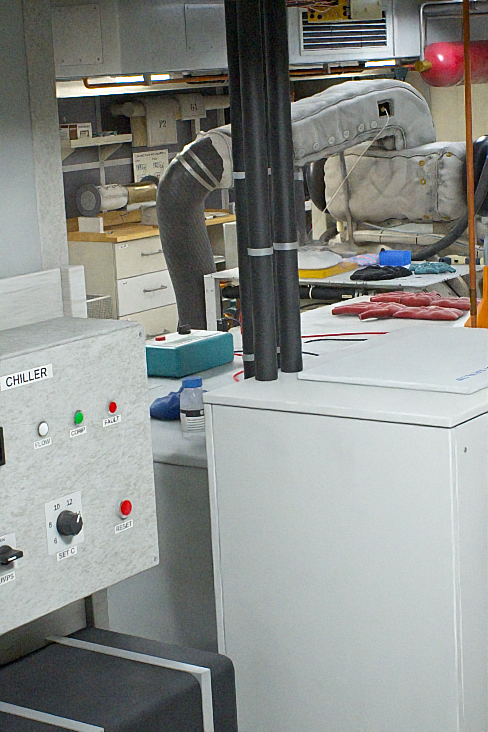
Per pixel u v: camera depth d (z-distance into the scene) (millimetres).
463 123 10414
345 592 2321
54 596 2129
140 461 2258
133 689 2100
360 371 2451
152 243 9213
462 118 10411
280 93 2440
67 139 9047
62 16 7139
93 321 2273
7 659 2296
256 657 2441
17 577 2068
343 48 8441
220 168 7254
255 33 2370
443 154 7630
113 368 2196
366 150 7871
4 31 2266
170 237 7466
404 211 7775
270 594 2403
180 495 2662
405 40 8981
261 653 2434
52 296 2322
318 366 2508
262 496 2378
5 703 2071
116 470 2217
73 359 2128
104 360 2180
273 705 2439
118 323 2243
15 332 2213
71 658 2222
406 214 7794
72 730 1980
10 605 2061
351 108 7583
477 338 2677
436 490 2199
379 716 2326
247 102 2388
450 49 8900
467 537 2232
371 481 2259
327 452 2294
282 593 2389
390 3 8822
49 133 2351
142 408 2254
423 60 8833
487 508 2277
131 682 2125
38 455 2085
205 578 2664
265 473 2366
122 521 2235
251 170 2407
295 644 2393
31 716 2025
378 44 8738
